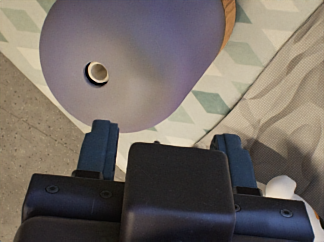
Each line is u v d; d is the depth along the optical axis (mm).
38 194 214
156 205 181
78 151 1679
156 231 183
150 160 200
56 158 1711
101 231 201
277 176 452
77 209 210
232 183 244
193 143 508
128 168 197
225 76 476
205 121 497
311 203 494
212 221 181
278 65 458
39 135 1697
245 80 472
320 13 434
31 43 518
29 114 1679
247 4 449
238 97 480
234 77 474
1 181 1804
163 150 205
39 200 211
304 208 226
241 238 207
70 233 198
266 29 452
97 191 219
